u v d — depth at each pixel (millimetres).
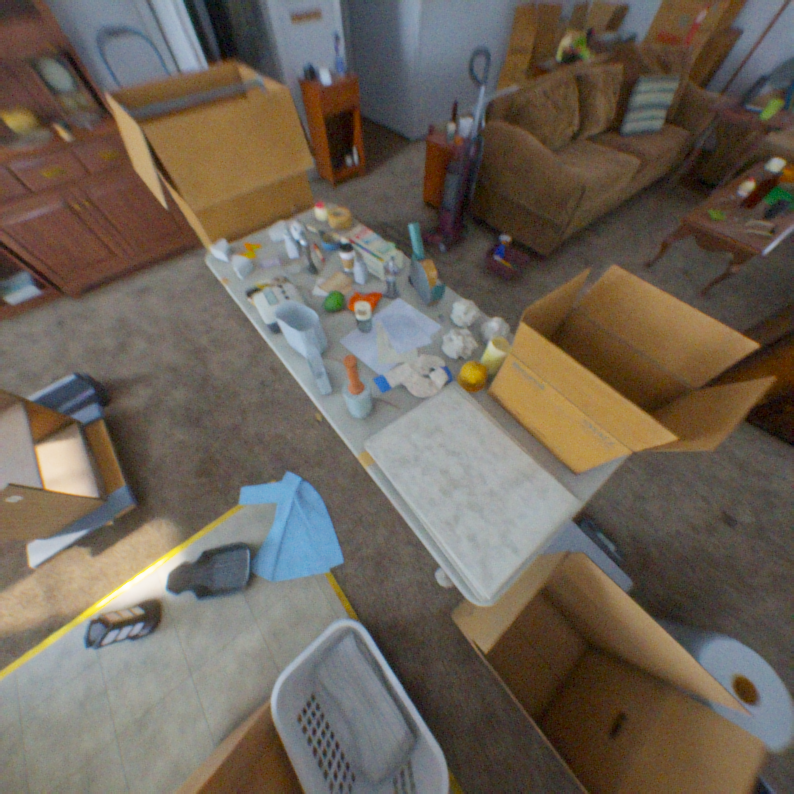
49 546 1299
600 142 2486
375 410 920
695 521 1412
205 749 1075
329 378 984
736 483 1494
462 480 772
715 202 2071
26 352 2050
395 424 857
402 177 3137
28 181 1765
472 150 1919
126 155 1938
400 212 2810
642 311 716
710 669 928
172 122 1032
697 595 1268
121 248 2253
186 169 1110
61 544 1302
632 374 774
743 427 1641
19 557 1408
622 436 601
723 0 2374
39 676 1188
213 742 1083
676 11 2478
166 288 2356
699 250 2413
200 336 2089
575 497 744
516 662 1167
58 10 1678
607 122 2428
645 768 735
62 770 1058
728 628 1210
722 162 2638
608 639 1005
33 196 1818
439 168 2472
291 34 2324
